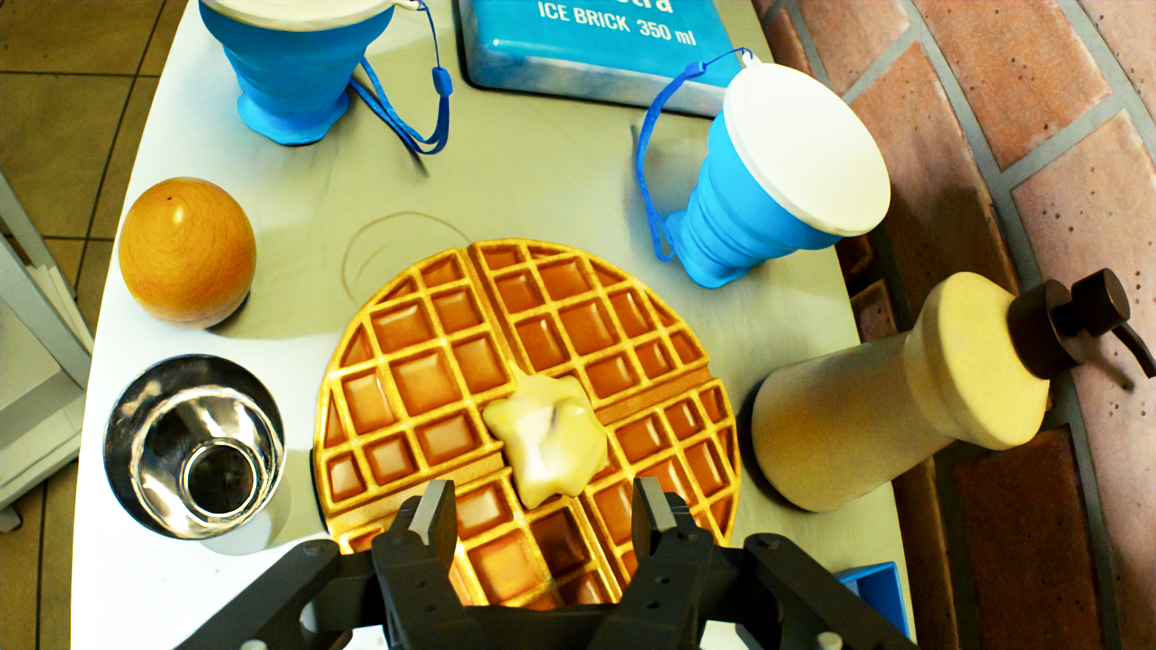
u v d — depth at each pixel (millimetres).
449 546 177
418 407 240
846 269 394
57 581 783
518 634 113
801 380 276
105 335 215
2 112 984
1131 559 207
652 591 117
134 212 180
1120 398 221
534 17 311
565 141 331
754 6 485
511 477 242
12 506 791
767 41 470
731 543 280
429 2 336
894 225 355
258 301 243
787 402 276
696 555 140
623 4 342
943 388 199
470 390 250
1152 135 206
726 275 331
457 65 325
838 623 111
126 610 185
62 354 580
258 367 234
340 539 208
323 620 137
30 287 469
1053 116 252
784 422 274
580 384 259
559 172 322
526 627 115
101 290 964
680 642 110
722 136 259
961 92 308
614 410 271
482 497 236
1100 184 230
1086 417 237
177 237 180
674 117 370
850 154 267
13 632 728
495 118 320
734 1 450
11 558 764
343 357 233
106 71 1100
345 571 141
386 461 228
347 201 274
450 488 183
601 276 292
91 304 950
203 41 275
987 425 192
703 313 322
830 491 269
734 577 142
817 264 368
